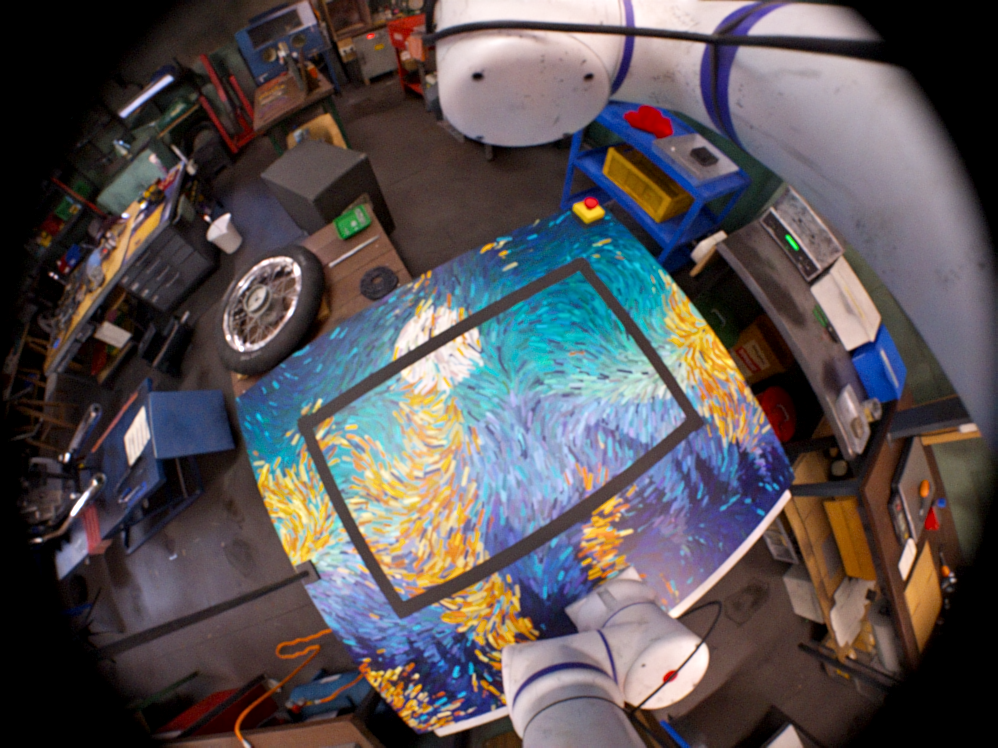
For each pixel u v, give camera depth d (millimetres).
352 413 734
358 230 1201
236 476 1379
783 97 62
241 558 1237
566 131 162
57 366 892
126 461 869
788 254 841
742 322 1544
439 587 619
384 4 1931
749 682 975
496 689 533
